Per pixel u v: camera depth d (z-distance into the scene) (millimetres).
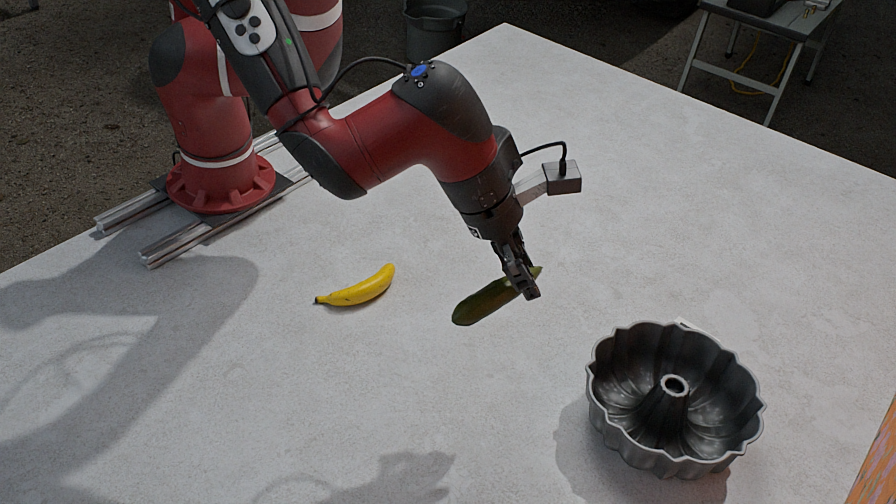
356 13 3998
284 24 837
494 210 911
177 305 1310
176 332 1264
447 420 1168
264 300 1333
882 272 1507
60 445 1089
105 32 3646
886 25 4358
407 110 813
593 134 1822
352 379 1215
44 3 3830
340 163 822
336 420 1154
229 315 1301
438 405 1188
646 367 1252
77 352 1218
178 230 1411
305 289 1360
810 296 1439
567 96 1952
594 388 1190
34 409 1132
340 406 1174
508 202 917
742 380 1166
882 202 1690
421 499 1064
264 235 1463
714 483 1116
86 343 1233
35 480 1046
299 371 1220
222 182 1441
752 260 1507
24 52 3448
